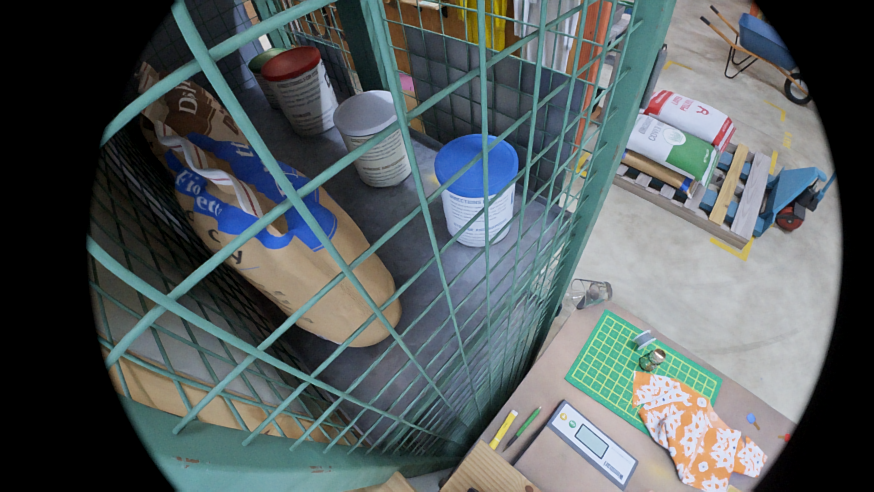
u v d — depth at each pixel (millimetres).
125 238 289
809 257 1909
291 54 651
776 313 1733
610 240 2111
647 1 265
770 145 2534
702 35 3742
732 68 3267
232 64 863
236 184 208
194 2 663
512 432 770
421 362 430
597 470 661
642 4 270
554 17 1685
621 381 811
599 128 342
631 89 335
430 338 279
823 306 1705
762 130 2648
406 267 513
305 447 215
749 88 3037
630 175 2419
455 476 482
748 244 2010
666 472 686
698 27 3885
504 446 754
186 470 104
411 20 2502
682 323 1767
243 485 141
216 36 787
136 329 83
